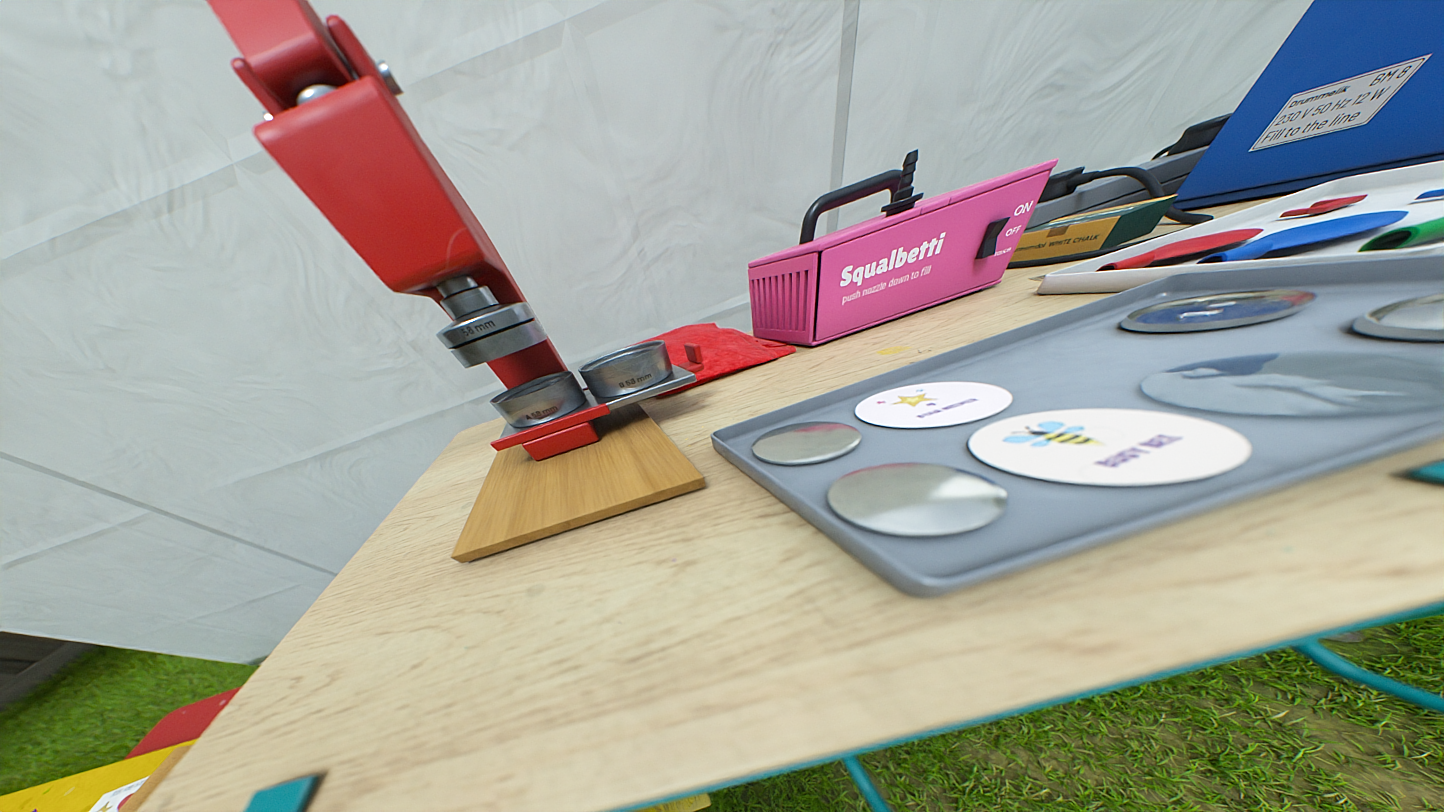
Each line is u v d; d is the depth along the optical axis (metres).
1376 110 0.236
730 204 0.440
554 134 0.363
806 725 0.081
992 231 0.263
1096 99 0.433
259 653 1.099
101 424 0.492
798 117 0.391
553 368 0.279
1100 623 0.080
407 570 0.201
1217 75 0.437
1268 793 0.424
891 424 0.168
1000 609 0.089
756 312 0.373
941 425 0.155
